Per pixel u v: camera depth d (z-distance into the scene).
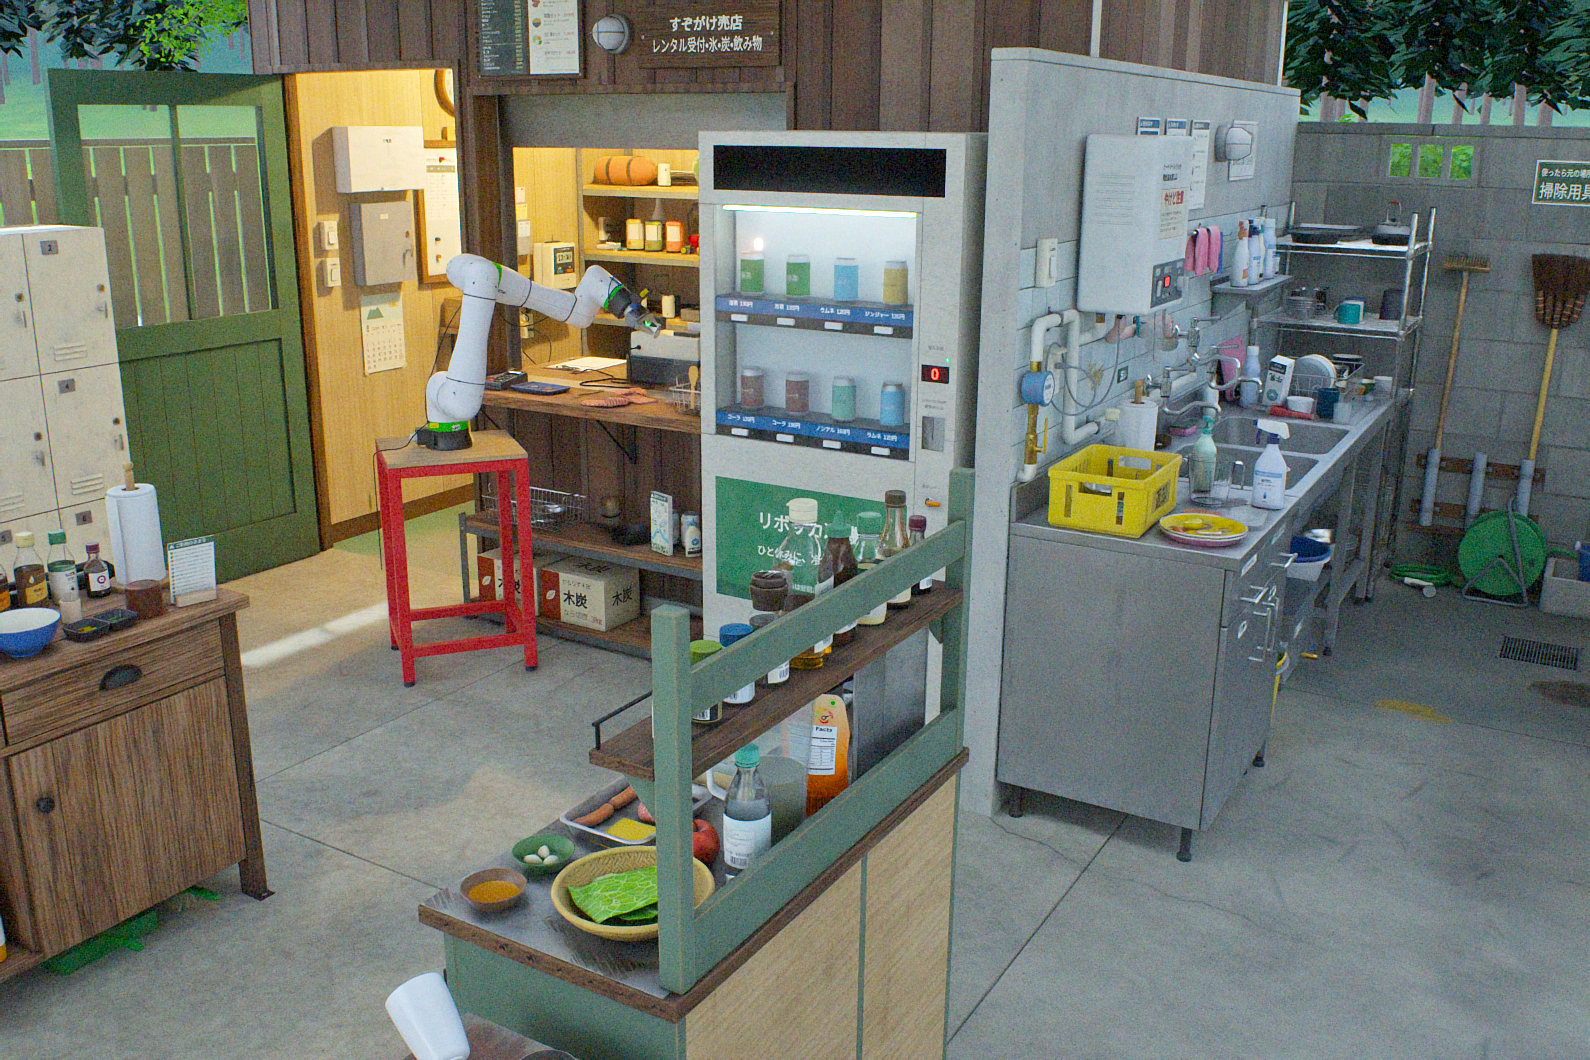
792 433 3.887
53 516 4.773
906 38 4.204
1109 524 3.517
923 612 2.197
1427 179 5.698
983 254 3.617
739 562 4.077
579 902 1.871
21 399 4.611
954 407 3.607
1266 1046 2.883
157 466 5.419
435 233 6.569
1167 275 3.794
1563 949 3.223
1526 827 3.804
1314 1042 2.894
